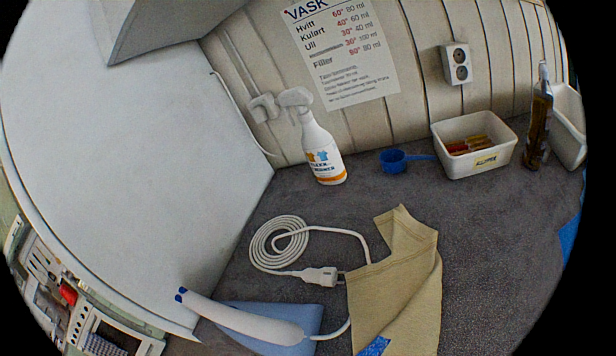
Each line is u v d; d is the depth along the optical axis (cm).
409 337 11.8
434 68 32.3
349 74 41.4
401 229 26.8
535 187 11.3
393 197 35.0
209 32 43.9
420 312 13.8
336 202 42.3
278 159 65.9
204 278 34.0
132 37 20.1
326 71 42.8
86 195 17.6
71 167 15.7
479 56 24.0
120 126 25.5
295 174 60.0
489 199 19.9
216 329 24.6
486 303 8.2
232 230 45.5
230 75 51.3
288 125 56.2
